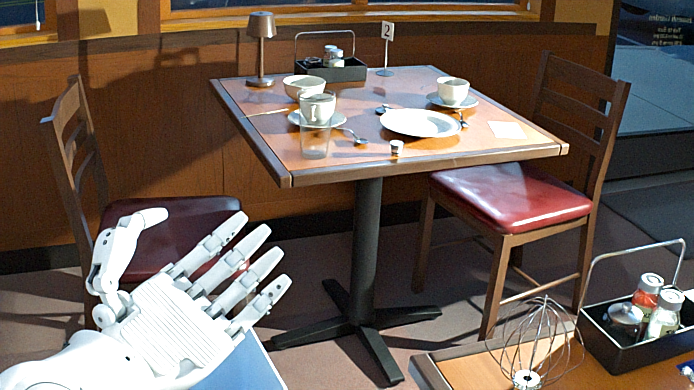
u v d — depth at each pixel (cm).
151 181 247.8
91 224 245.3
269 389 158.8
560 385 90.4
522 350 97.6
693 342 95.8
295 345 216.7
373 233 206.3
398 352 215.9
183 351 46.1
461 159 164.3
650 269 266.8
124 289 169.7
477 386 90.3
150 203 198.0
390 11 261.0
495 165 236.1
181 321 47.6
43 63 216.3
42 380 34.8
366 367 208.5
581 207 211.4
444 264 266.0
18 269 240.8
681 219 308.3
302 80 198.0
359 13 254.0
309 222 277.9
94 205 243.0
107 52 223.0
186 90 239.2
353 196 280.7
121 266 46.0
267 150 161.5
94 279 44.9
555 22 281.6
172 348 45.6
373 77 220.8
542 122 235.1
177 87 237.6
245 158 257.7
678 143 351.7
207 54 236.5
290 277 252.7
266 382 160.4
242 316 52.4
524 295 216.3
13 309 220.9
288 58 247.8
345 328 218.7
